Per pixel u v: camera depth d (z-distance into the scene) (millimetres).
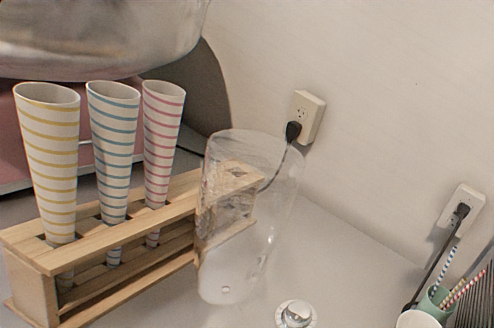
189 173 543
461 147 730
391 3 657
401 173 795
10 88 437
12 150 462
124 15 404
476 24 630
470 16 628
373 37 691
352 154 811
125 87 350
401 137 760
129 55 442
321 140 820
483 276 614
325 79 756
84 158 561
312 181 875
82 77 454
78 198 553
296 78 775
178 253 542
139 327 439
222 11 761
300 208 810
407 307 645
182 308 484
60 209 336
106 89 343
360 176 829
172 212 461
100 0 375
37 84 289
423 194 800
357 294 667
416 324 550
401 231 858
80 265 432
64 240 360
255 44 770
